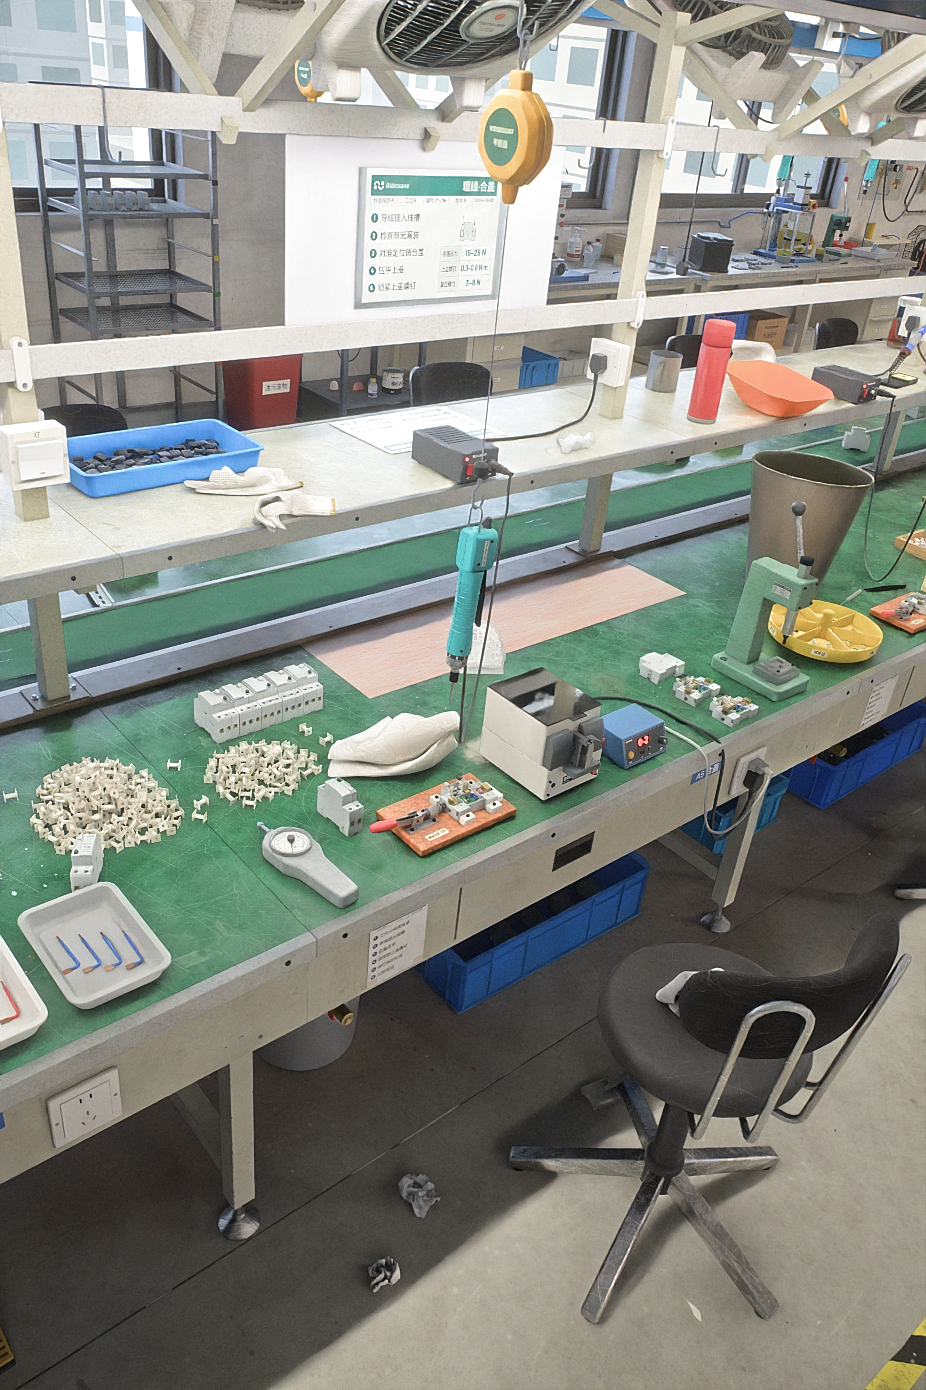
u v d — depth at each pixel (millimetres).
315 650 2093
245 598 2256
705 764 1921
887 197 8492
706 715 2022
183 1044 1379
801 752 2219
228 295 5309
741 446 3520
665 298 2350
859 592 2572
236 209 5138
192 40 1675
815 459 2494
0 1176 1273
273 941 1418
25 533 1623
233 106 1566
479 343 5582
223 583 2307
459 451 1950
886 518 3055
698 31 2014
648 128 2098
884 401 2809
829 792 3070
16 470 1574
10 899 1438
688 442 2342
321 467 1989
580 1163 1953
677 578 2556
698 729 1967
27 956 1355
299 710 1880
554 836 1695
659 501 2999
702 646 2264
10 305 1504
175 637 2087
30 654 1982
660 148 2141
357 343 1889
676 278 6282
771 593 2058
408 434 2197
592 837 1812
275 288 5455
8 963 1307
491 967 2316
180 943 1399
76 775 1624
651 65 6338
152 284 4773
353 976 1553
